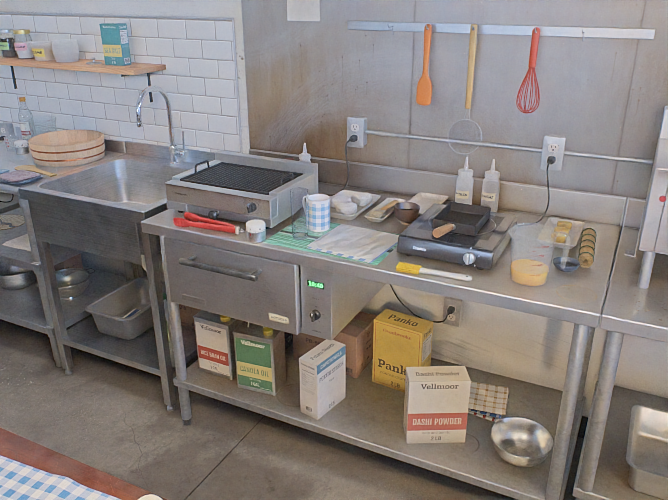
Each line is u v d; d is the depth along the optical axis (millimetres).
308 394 2247
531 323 2427
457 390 2065
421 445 2139
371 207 2320
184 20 2641
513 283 1739
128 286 3037
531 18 2039
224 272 2023
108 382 2856
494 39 2113
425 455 2094
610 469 1919
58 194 2462
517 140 2198
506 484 1973
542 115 2131
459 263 1832
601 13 1945
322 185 2569
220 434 2527
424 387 2057
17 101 3279
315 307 2018
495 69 2146
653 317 1562
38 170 2758
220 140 2777
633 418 1985
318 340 2517
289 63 2489
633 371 2313
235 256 2059
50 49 2911
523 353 2489
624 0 1906
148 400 2733
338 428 2222
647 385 2308
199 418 2620
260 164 2377
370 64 2340
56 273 3207
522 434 2147
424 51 2182
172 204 2246
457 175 2348
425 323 2336
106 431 2547
